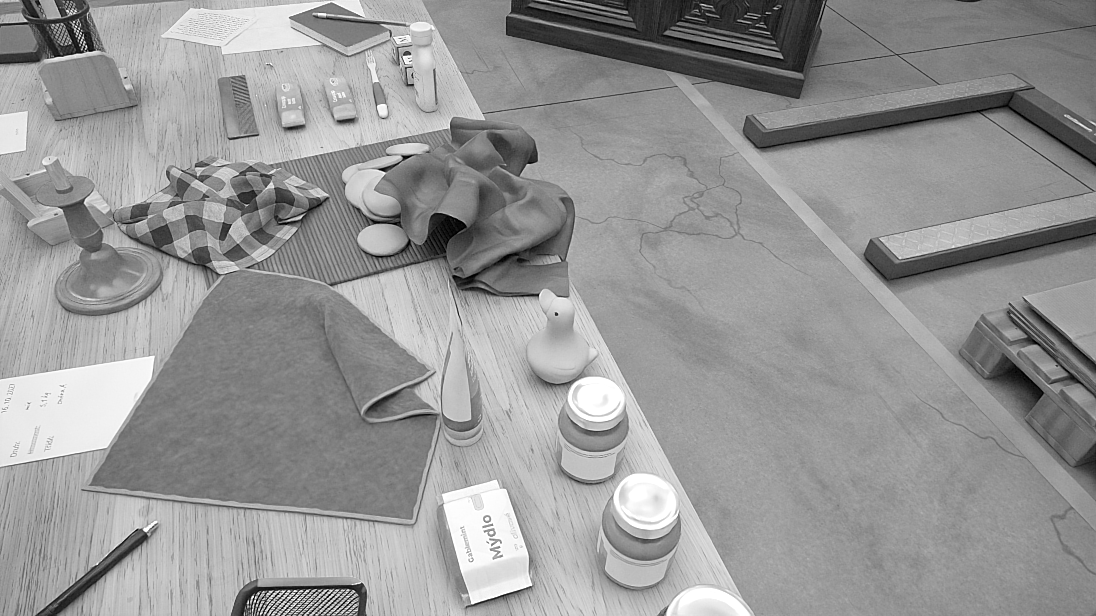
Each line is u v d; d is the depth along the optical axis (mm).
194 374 730
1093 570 1566
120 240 871
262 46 1226
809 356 1964
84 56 993
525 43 3198
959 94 2847
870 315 2083
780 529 1602
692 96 2925
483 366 755
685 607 480
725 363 1934
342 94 1092
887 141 2740
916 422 1822
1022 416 1849
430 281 842
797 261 2237
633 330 2006
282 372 736
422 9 1354
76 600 574
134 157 990
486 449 684
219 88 1118
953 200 2490
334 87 1105
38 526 616
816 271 2208
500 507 609
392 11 1343
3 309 786
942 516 1641
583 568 606
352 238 882
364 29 1246
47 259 843
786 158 2636
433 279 845
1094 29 3494
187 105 1088
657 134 2718
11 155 982
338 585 482
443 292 830
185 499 634
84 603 573
